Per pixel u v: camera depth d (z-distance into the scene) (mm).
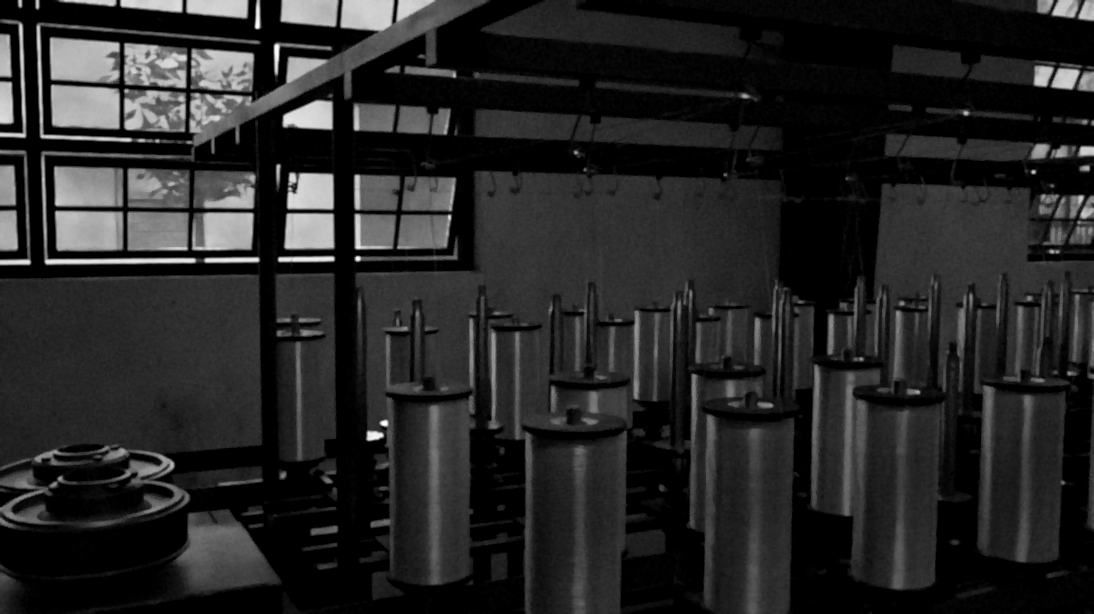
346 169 971
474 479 1376
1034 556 991
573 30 4352
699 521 1088
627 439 1953
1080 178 2443
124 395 3652
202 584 1036
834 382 1146
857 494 942
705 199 4720
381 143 1450
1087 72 6016
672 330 1253
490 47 710
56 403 3555
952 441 1249
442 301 4173
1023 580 1013
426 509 916
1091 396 2181
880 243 5226
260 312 1316
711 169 1961
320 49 3911
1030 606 1013
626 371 1633
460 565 936
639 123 4532
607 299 4523
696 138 4673
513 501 1558
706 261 4748
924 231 5359
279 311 3878
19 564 995
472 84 930
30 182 3542
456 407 921
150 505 1090
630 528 1204
